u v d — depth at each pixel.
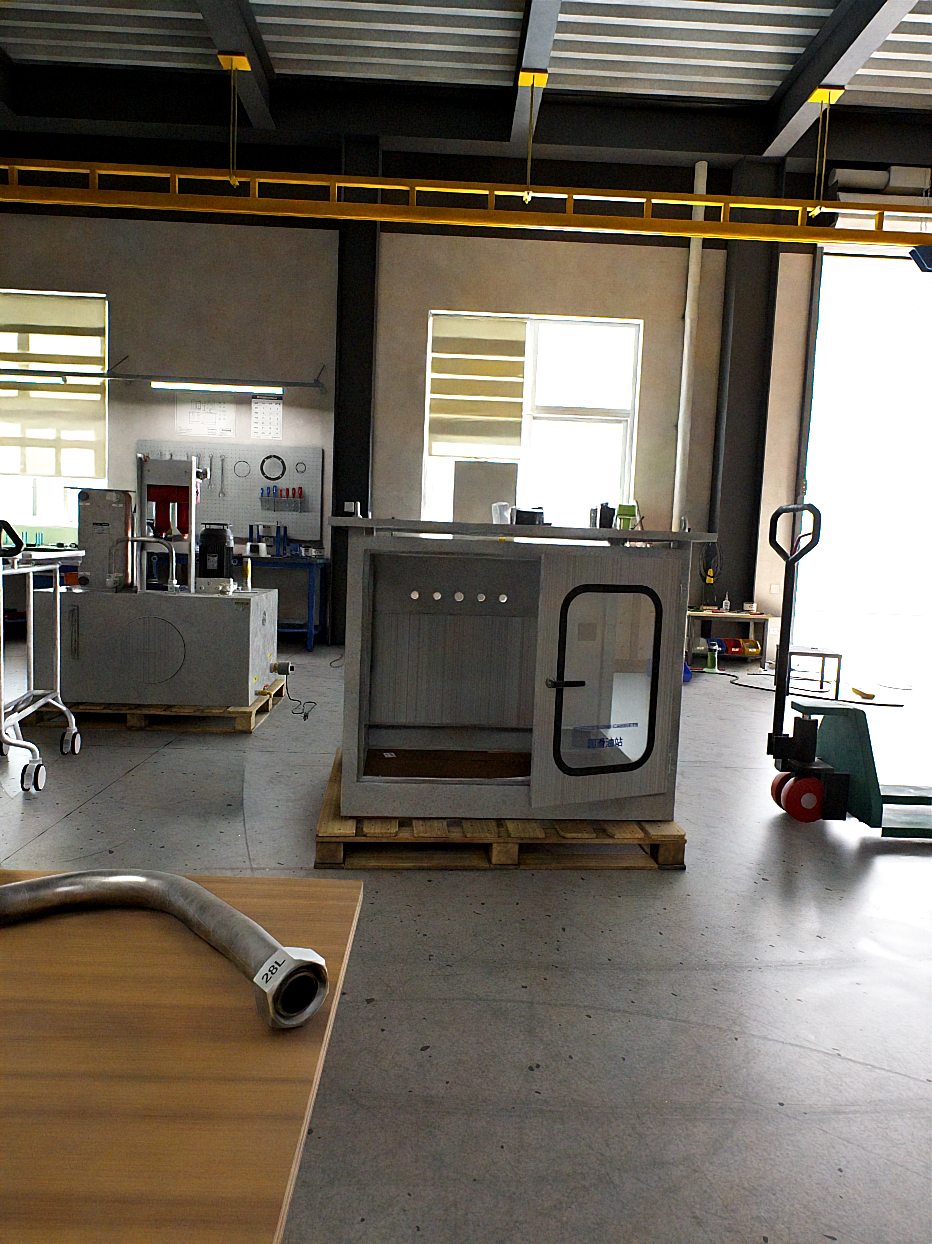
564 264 7.605
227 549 4.698
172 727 4.087
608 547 2.548
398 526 2.438
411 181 6.217
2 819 2.745
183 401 7.644
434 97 7.296
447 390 7.738
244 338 7.605
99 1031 0.476
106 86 7.229
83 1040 0.467
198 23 6.490
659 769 2.593
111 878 0.629
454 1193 1.239
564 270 7.610
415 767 3.151
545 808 2.612
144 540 4.167
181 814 2.867
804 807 3.048
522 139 7.163
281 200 6.198
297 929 0.610
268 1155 0.386
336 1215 1.190
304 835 2.713
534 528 2.469
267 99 7.194
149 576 4.691
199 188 7.474
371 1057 1.558
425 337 7.640
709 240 7.613
